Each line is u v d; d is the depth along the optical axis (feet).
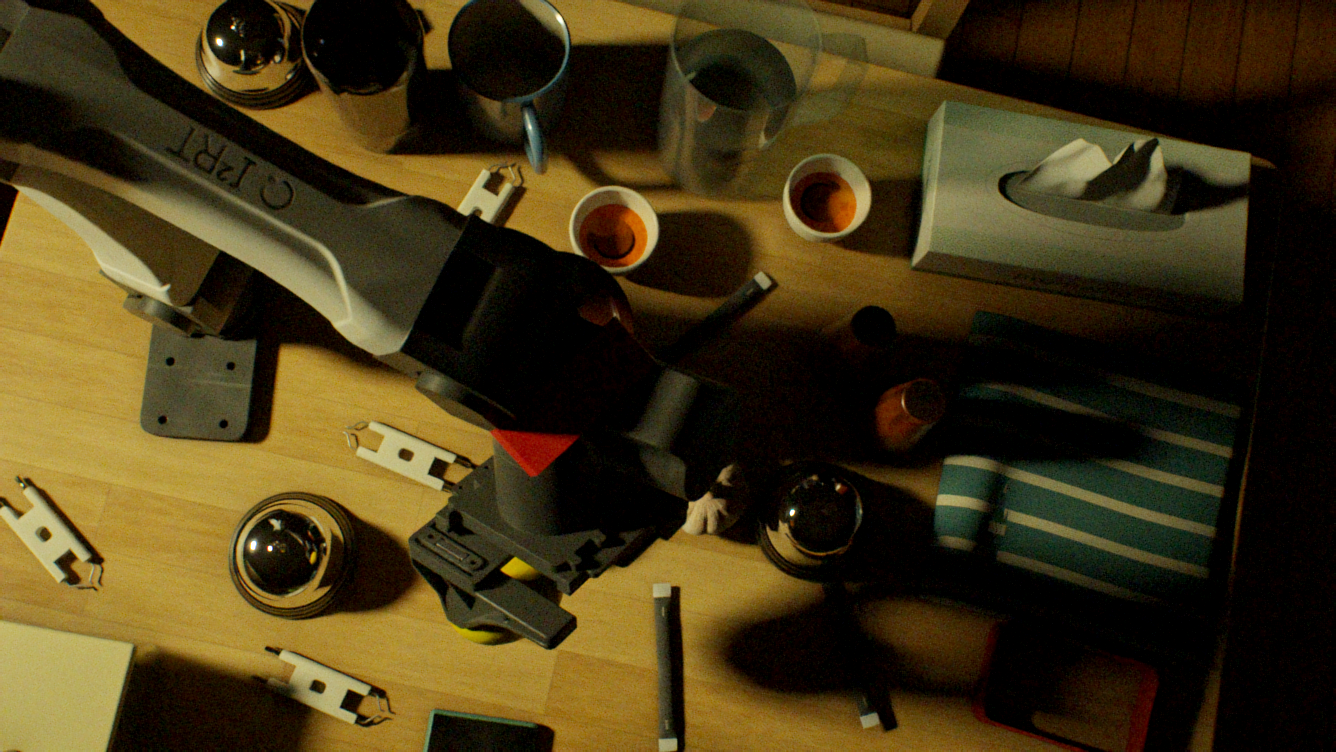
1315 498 5.602
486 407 1.867
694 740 2.934
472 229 1.815
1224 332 3.241
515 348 1.839
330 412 2.994
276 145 1.719
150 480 2.928
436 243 1.796
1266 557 5.532
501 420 1.919
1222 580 3.113
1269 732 5.392
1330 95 5.973
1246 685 5.420
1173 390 3.184
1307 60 5.996
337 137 3.118
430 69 3.172
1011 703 3.018
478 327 1.815
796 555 2.941
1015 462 3.105
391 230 1.771
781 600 3.012
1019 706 3.018
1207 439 3.165
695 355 3.101
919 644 3.023
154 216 2.279
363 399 3.007
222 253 2.579
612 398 1.944
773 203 3.192
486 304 1.821
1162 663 3.066
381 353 1.866
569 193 3.147
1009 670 3.032
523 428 1.928
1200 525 3.123
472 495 2.302
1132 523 3.112
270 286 3.035
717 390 1.996
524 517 2.217
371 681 2.892
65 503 2.901
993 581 3.046
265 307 3.025
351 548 2.910
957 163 3.074
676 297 3.124
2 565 2.864
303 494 2.929
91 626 2.858
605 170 3.166
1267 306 3.268
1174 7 5.982
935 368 3.152
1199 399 3.184
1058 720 3.021
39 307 2.976
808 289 3.159
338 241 1.742
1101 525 3.104
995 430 3.085
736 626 2.991
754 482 3.058
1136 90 5.884
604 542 2.235
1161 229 3.104
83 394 2.949
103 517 2.903
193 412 2.930
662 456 1.966
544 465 1.932
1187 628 3.073
